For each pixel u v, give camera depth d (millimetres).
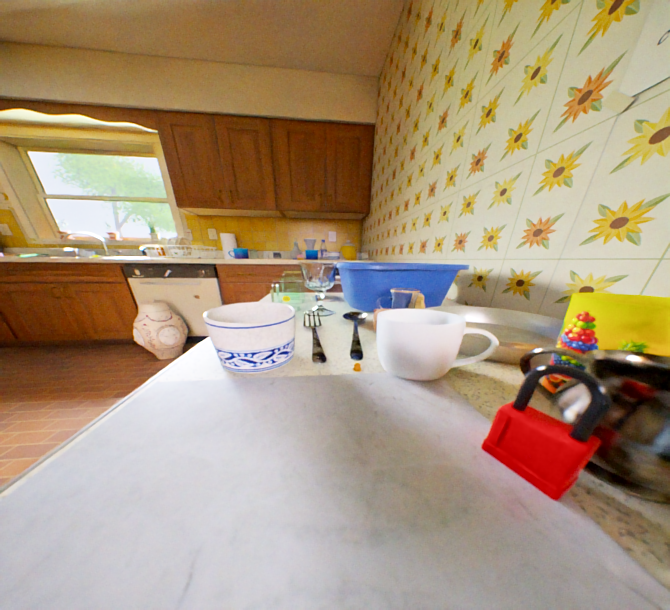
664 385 146
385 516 113
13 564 94
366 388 225
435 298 556
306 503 118
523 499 121
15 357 1663
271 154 1638
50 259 1516
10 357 1662
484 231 607
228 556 97
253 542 102
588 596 86
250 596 86
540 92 448
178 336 1613
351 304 598
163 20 1169
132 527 107
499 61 543
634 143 319
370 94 1543
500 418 138
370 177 1773
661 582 92
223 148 1596
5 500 118
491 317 464
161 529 106
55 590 87
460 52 684
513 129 511
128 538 103
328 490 125
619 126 334
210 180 1670
